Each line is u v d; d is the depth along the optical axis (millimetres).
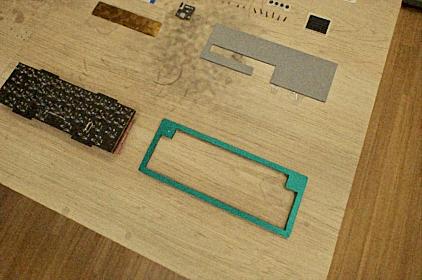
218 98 329
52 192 304
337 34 349
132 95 336
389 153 1140
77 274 1055
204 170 304
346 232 1056
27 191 306
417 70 1247
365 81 327
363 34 347
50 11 381
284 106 322
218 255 277
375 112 1196
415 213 1066
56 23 374
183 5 369
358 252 1034
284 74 333
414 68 1250
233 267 273
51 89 319
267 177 299
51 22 375
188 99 331
